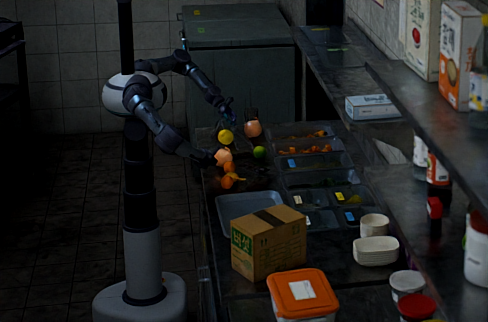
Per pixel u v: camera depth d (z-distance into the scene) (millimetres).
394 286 2704
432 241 2264
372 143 3798
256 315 2684
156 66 3839
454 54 2214
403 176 2650
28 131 5327
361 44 3832
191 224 5101
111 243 4866
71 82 6301
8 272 4549
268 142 4027
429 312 2564
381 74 2501
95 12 6213
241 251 2883
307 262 2996
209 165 3560
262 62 5525
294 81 5608
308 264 2984
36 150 6102
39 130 6337
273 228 2862
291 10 5964
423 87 2396
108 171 5790
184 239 4927
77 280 4489
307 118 5556
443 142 2014
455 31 2199
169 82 6467
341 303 2758
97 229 5018
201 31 5603
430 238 2279
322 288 2628
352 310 2722
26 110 5284
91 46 6268
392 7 3439
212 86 3958
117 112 3549
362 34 3884
